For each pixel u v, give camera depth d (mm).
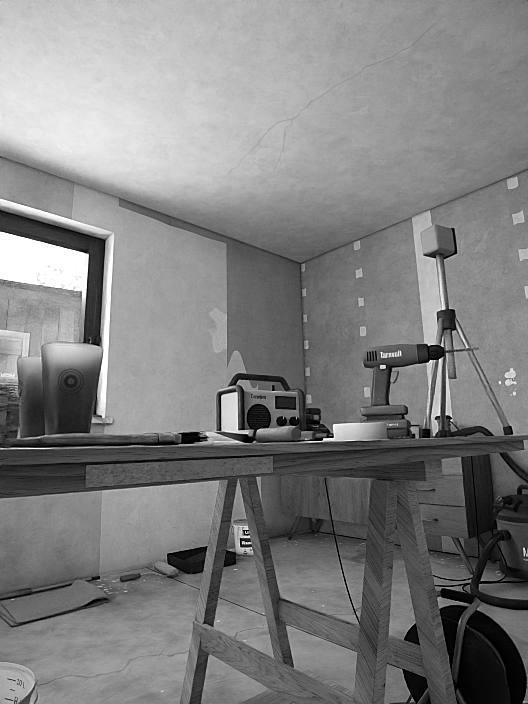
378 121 2341
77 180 2804
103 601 2103
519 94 2149
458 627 1030
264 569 1345
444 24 1770
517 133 2438
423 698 1068
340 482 3080
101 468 412
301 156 2629
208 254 3473
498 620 1782
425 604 947
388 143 2522
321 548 3129
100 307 2951
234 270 3631
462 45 1870
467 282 2987
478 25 1773
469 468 2531
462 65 1977
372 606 843
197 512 3038
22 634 1745
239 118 2301
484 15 1727
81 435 494
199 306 3333
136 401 2868
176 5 1672
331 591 2222
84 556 2495
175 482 462
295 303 4075
